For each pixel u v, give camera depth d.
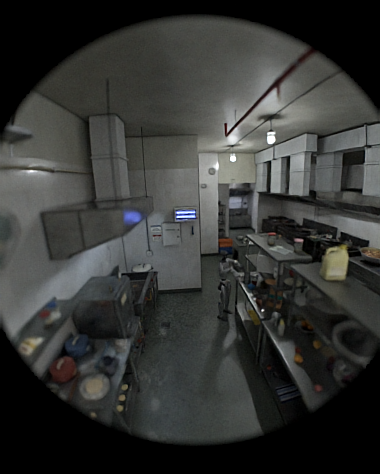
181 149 3.668
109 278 2.390
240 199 10.655
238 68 1.427
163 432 1.620
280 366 2.192
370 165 2.621
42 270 1.598
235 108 2.334
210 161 5.857
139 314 2.664
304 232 5.820
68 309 1.593
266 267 2.602
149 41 1.051
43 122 1.596
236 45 1.125
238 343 2.882
